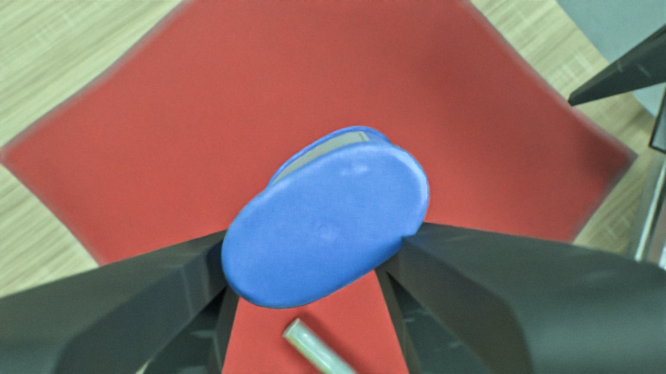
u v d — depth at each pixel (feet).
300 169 0.305
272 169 1.155
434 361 0.303
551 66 1.262
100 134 1.127
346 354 1.112
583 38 1.280
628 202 1.233
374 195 0.303
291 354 1.101
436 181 1.187
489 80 1.232
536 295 0.177
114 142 1.127
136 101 1.144
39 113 1.128
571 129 1.236
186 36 1.175
